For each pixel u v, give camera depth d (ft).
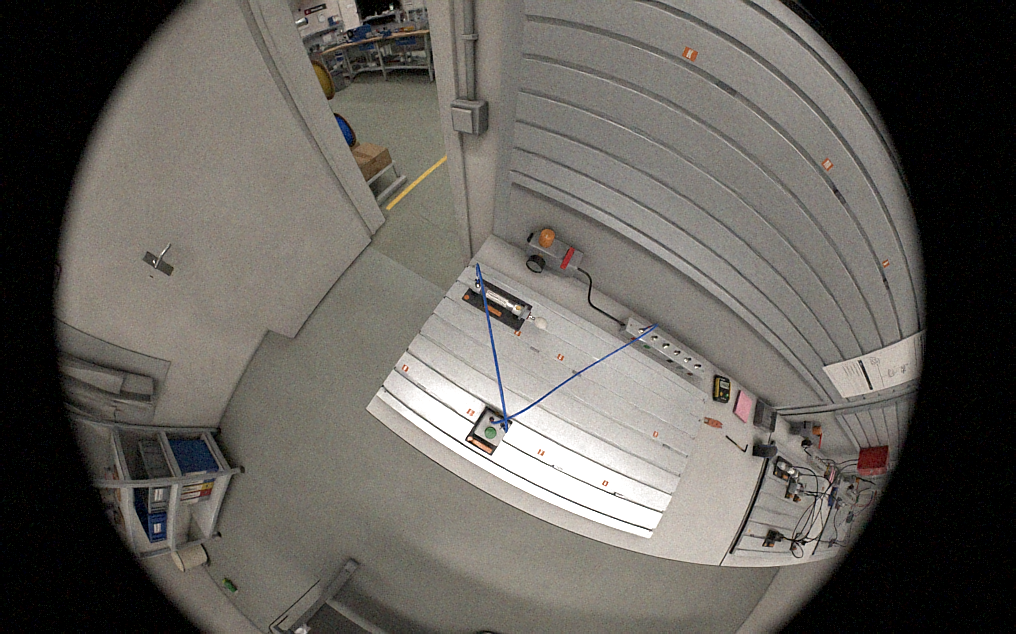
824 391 0.678
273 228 2.770
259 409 3.604
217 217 1.834
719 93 0.368
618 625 1.797
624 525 1.106
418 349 1.601
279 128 1.967
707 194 0.692
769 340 0.923
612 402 1.456
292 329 4.092
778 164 0.378
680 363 1.506
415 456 3.505
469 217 2.351
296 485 3.088
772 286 0.716
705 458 1.284
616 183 0.951
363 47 7.921
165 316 1.807
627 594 2.194
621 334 1.706
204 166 1.337
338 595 2.126
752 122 0.356
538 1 0.402
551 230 1.522
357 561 2.585
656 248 1.106
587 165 0.961
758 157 0.425
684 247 0.976
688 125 0.536
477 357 1.584
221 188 1.702
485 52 0.835
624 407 1.439
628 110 0.635
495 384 1.517
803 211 0.399
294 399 3.759
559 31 0.486
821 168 0.243
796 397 1.000
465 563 2.732
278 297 3.453
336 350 4.172
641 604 1.995
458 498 3.240
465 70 0.978
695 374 1.471
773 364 1.046
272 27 0.898
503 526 3.039
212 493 2.246
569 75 0.632
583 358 1.577
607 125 0.739
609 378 1.520
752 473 1.140
